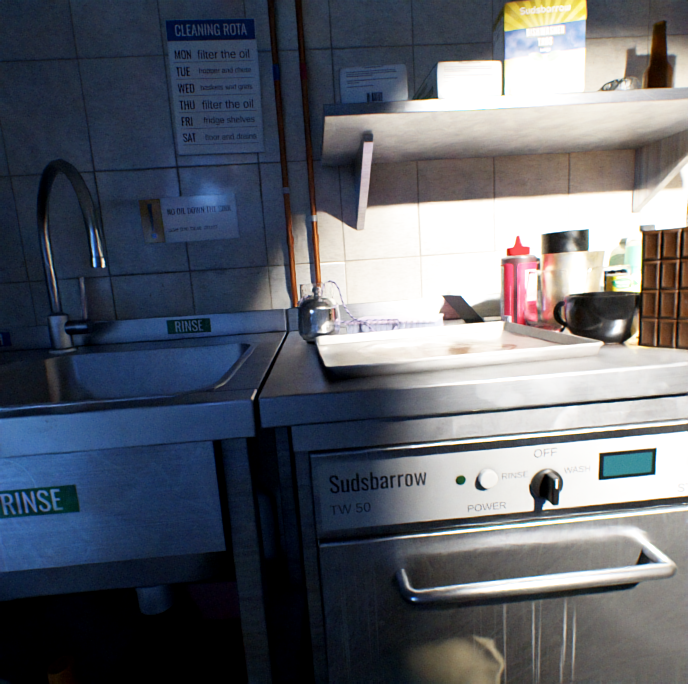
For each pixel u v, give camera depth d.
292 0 1.038
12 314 1.106
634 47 1.106
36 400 0.875
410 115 0.776
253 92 1.057
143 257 1.106
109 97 1.044
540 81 0.813
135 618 1.117
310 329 0.879
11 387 0.809
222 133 1.066
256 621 0.595
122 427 0.513
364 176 0.952
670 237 0.604
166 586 0.846
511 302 0.891
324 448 0.547
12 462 0.519
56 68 1.026
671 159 1.030
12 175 1.058
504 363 0.606
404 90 0.771
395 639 0.592
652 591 0.607
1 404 0.780
